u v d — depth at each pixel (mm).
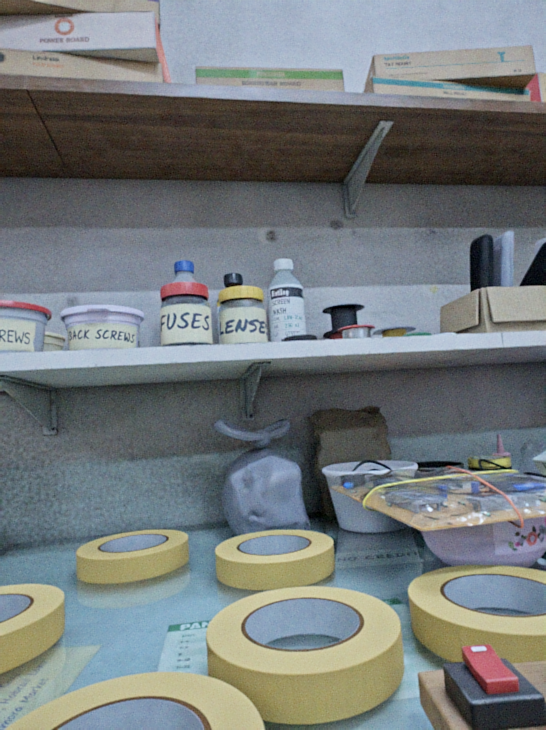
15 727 222
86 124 665
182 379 757
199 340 601
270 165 807
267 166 809
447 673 230
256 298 654
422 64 719
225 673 271
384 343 592
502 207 939
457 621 299
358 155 795
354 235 879
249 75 680
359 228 882
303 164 811
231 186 852
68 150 723
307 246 861
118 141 709
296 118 685
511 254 729
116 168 782
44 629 355
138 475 763
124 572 499
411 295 882
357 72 924
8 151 715
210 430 790
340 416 787
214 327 814
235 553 488
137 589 507
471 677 222
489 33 988
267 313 832
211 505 775
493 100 701
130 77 637
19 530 724
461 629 294
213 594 476
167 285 609
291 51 906
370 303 867
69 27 622
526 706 204
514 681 209
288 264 772
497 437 842
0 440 736
